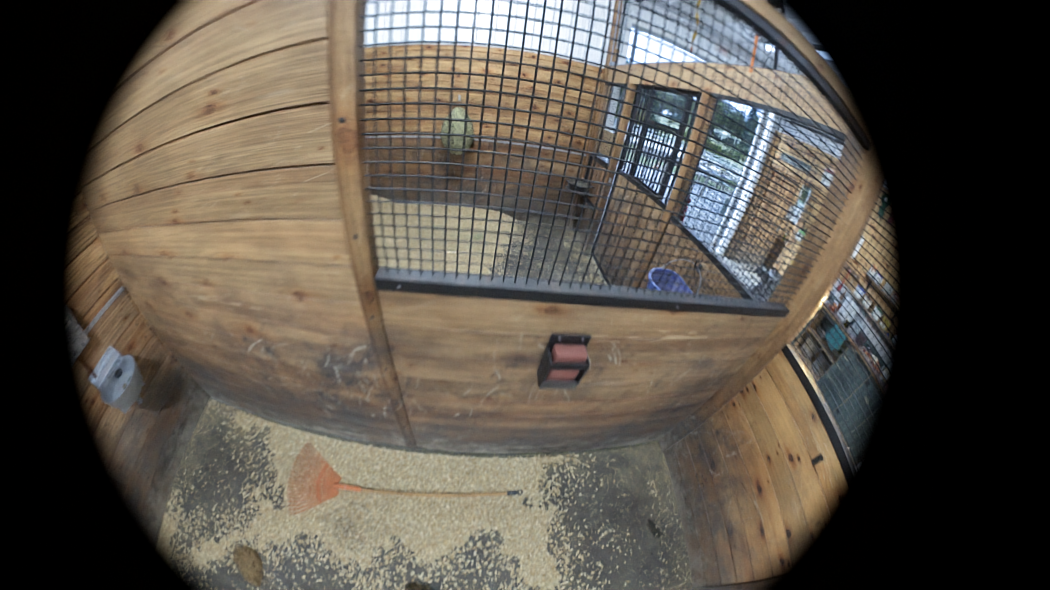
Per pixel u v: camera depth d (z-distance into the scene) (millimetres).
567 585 962
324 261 702
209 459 1156
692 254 1615
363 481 1374
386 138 3427
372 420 1350
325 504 1207
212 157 480
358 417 1340
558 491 1437
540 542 1182
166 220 574
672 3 1808
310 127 477
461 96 3097
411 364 988
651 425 1455
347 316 836
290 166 530
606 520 1268
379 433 1472
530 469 1550
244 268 715
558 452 1667
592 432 1439
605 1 2127
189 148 447
